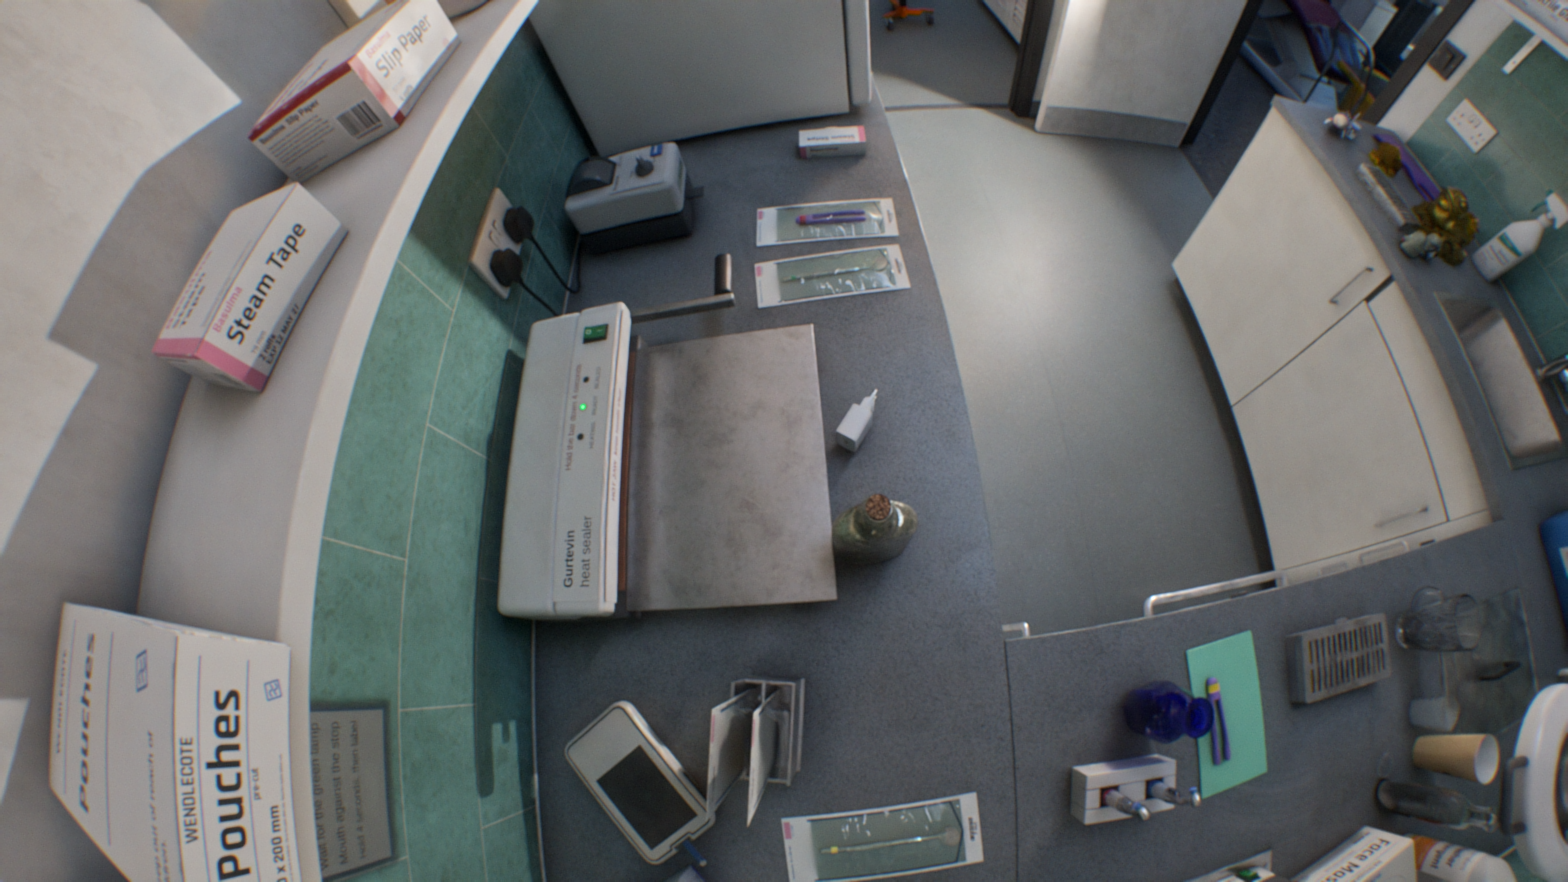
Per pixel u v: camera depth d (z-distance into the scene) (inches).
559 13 23.67
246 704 4.54
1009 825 19.42
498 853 18.68
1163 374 60.92
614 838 21.68
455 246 20.84
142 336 7.16
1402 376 26.21
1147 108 67.04
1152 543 54.82
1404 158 26.06
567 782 22.85
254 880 3.67
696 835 20.46
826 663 23.08
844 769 21.45
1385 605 17.94
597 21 24.79
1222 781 17.71
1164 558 53.99
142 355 7.22
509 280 24.16
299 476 6.49
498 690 21.78
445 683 18.36
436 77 10.63
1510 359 19.90
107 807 3.14
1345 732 16.60
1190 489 55.79
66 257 4.72
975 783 20.33
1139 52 56.79
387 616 15.91
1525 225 15.60
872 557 22.17
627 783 21.58
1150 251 67.14
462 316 21.62
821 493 23.50
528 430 23.42
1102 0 49.89
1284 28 66.50
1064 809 19.18
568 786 22.78
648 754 21.89
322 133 9.17
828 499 23.37
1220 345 54.23
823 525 23.04
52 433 4.88
